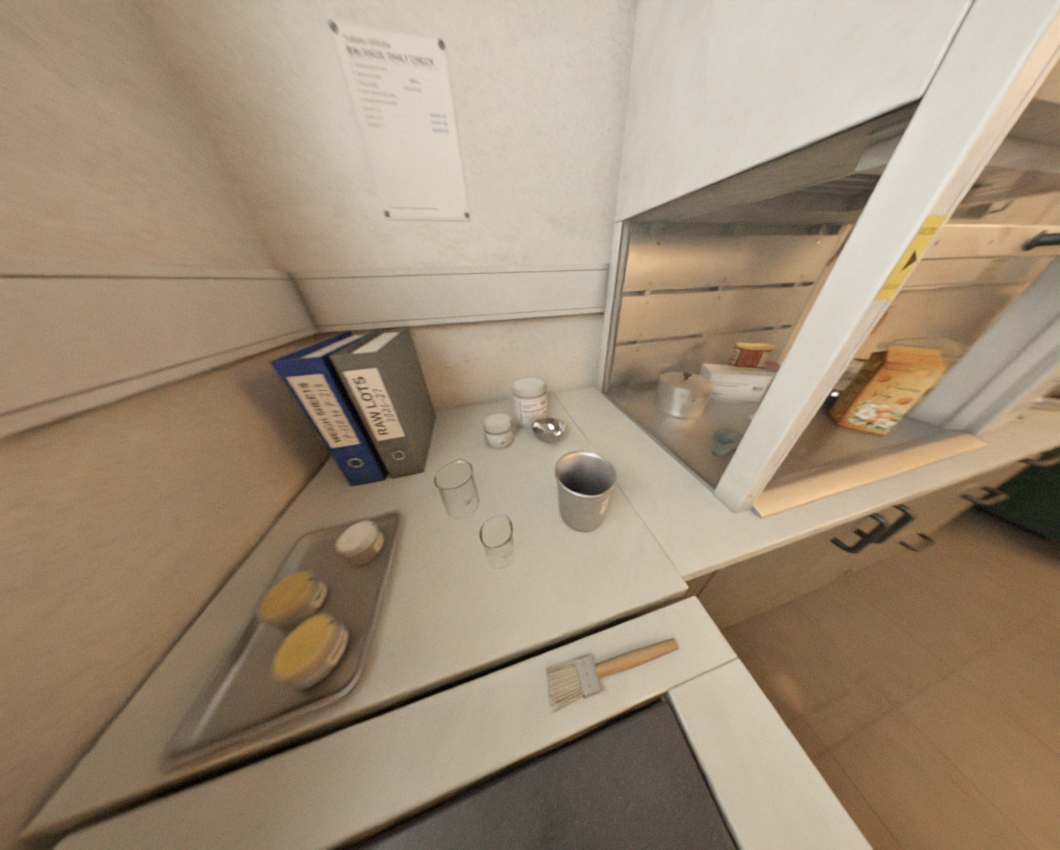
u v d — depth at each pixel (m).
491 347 0.809
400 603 0.338
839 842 0.188
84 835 0.200
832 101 0.257
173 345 0.331
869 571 1.107
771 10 0.293
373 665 0.284
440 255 0.649
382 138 0.519
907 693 0.788
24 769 0.216
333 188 0.539
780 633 0.928
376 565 0.383
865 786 0.649
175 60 0.417
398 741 0.236
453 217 0.614
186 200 0.410
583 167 0.634
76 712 0.244
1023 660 0.844
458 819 0.201
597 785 0.212
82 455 0.270
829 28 0.252
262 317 0.473
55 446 0.255
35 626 0.230
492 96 0.532
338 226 0.571
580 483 0.485
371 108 0.495
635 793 0.208
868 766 0.675
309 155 0.507
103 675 0.263
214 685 0.265
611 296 0.738
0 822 0.203
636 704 0.253
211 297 0.387
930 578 1.074
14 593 0.223
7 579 0.221
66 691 0.241
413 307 0.655
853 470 0.505
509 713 0.249
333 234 0.575
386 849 0.191
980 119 0.187
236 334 0.418
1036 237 0.281
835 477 0.491
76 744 0.242
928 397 0.656
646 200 0.539
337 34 0.443
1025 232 0.274
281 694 0.264
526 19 0.492
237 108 0.457
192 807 0.209
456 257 0.660
